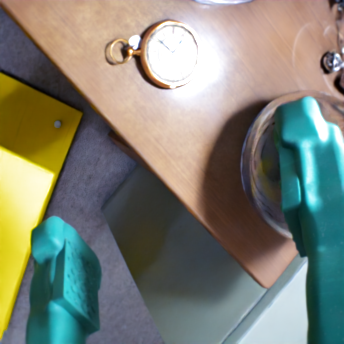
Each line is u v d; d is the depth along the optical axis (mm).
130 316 1090
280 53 300
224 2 269
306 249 95
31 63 911
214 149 295
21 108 908
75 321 130
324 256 89
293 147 118
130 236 736
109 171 1012
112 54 262
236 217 309
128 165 1025
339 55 319
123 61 259
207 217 301
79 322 131
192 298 461
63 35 250
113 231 823
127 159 1021
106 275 1050
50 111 931
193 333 413
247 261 319
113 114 269
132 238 723
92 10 253
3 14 868
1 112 894
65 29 250
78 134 974
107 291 1058
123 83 267
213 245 509
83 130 976
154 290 539
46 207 963
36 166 307
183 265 529
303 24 303
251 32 290
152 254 619
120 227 809
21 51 898
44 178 310
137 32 265
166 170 286
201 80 284
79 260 148
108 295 1060
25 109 912
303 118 116
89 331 135
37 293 136
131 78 269
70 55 254
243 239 314
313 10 305
